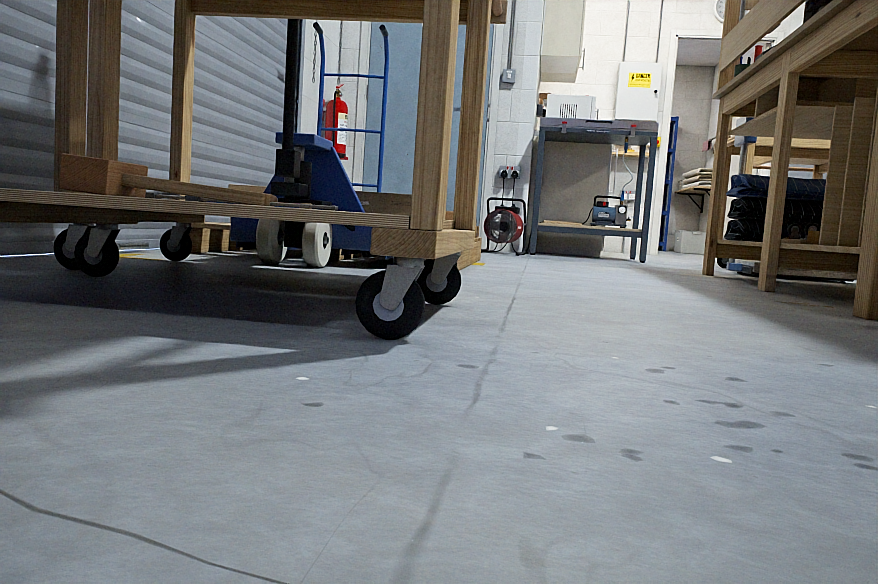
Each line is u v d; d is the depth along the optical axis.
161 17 2.764
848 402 0.848
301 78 4.294
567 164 5.548
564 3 5.496
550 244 5.612
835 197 2.393
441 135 0.990
